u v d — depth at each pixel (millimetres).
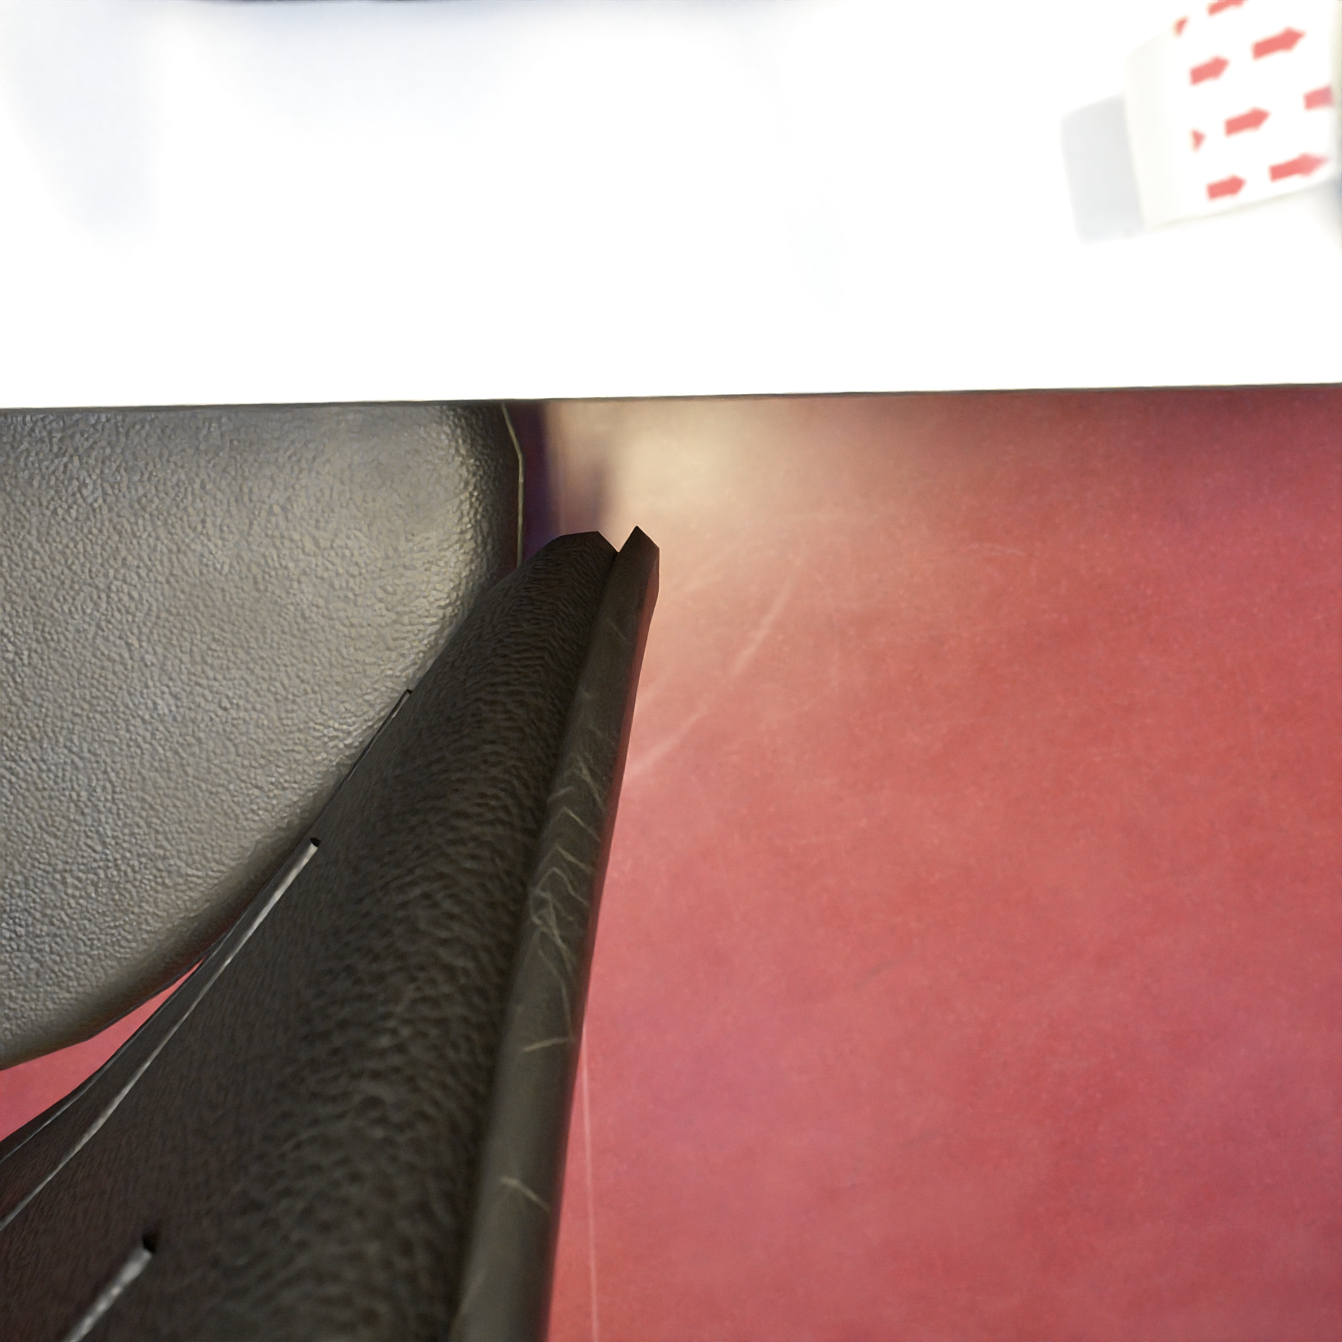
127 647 466
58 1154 266
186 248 152
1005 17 152
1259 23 113
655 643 1083
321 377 156
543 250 154
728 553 1071
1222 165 120
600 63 150
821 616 1087
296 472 458
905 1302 1227
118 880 484
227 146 150
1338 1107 1213
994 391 162
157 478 455
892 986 1160
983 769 1123
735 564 1073
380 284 154
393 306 154
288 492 459
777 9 150
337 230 152
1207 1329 1254
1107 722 1121
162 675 469
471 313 155
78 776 475
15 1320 202
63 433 449
